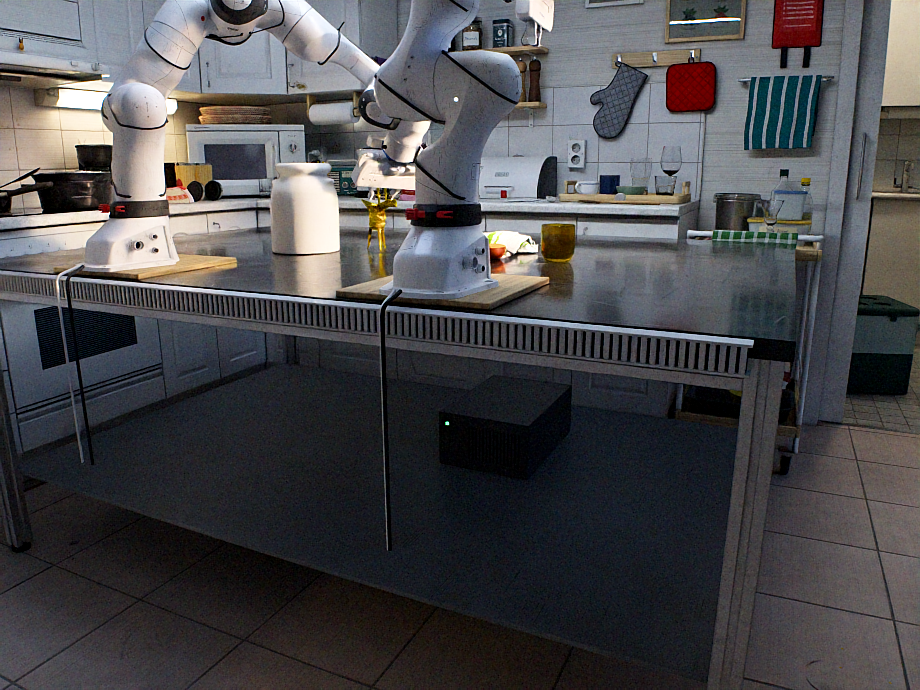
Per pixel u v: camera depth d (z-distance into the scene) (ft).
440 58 3.598
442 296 3.514
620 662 4.713
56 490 7.310
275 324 4.041
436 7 3.482
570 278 4.414
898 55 12.716
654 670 4.625
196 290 4.123
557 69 9.550
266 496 5.536
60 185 7.480
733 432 6.815
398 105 3.716
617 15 9.047
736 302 3.601
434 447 6.519
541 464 6.124
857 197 8.312
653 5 8.828
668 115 9.036
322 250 5.799
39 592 5.485
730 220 8.393
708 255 5.592
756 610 5.244
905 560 5.852
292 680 4.559
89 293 4.562
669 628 3.883
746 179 8.821
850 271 8.640
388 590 4.322
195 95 10.128
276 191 5.699
